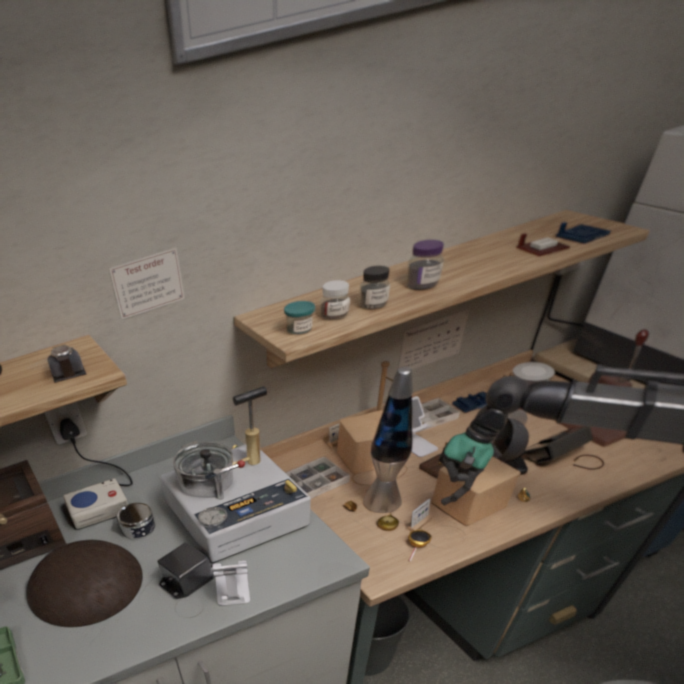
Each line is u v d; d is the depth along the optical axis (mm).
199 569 1131
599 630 1991
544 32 1139
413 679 1963
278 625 1189
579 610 1856
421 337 1566
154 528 1302
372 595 1248
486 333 1652
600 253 1300
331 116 1097
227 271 1230
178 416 1442
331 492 1490
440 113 1171
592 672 1891
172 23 901
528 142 1290
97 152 994
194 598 1153
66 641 1125
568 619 1876
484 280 1254
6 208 1000
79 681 1057
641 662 1891
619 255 1488
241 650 1202
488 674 1937
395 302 1243
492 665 1958
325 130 1110
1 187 976
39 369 1130
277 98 1042
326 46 1015
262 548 1221
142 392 1355
